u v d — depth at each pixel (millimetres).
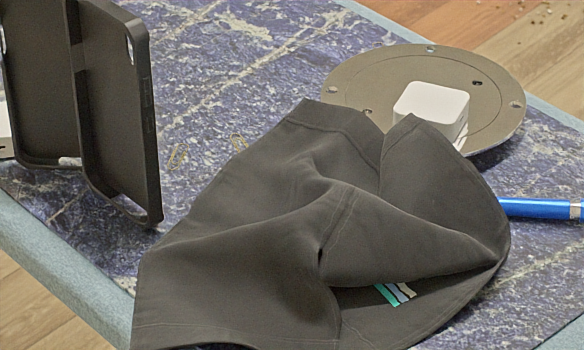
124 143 892
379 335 815
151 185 871
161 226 902
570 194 927
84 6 858
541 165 954
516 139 979
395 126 933
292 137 972
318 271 806
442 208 890
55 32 897
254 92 1028
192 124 995
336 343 806
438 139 901
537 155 963
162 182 940
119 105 876
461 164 896
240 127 992
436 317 824
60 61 910
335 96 993
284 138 973
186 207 918
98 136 916
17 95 928
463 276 856
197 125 994
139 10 1126
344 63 1028
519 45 2766
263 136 977
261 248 834
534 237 891
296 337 814
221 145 974
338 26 1104
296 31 1098
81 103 901
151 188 873
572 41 2778
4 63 901
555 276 861
